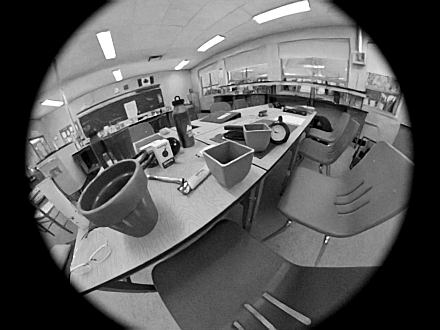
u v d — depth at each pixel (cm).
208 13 108.3
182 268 26.5
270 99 304.5
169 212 21.7
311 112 111.3
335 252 38.2
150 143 61.7
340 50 93.5
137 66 276.7
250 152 22.3
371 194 19.5
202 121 93.2
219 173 22.3
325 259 38.1
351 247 34.0
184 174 33.0
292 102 266.3
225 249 32.7
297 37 144.2
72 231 52.3
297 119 78.3
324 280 9.4
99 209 8.0
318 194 45.2
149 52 214.1
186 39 203.9
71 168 96.1
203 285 21.9
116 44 109.3
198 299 17.6
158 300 29.9
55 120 159.6
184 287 20.7
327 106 191.7
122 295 25.1
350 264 25.2
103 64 149.7
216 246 33.9
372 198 18.2
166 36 162.9
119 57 164.2
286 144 42.2
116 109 379.0
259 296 17.1
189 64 446.3
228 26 161.2
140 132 101.6
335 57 112.9
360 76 88.3
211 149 26.6
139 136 101.8
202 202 23.6
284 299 12.8
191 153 44.3
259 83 293.2
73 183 95.8
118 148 40.4
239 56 310.3
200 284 22.2
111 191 17.0
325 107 197.3
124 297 24.4
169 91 530.0
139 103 449.6
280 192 97.2
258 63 280.3
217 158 28.5
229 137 52.6
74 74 98.8
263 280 21.4
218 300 17.6
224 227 39.8
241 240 34.6
